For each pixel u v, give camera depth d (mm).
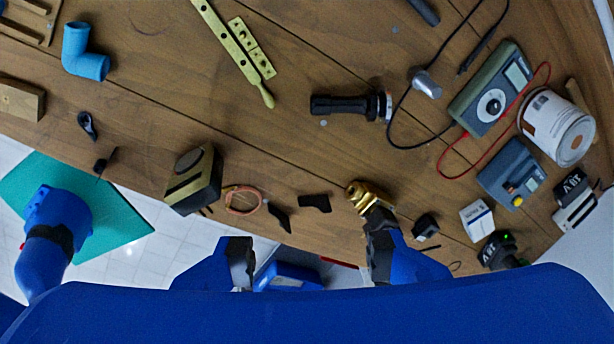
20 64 293
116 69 342
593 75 441
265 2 336
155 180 460
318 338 74
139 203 1561
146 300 85
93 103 361
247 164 476
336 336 75
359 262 693
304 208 556
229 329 77
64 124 366
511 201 592
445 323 75
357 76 421
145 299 86
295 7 346
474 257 805
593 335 59
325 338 74
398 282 126
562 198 658
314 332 76
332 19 363
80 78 335
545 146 457
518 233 787
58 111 351
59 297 81
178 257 1877
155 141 419
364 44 391
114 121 385
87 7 284
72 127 372
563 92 498
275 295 90
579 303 71
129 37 323
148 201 1565
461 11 377
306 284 1973
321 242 623
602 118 548
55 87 330
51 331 68
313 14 355
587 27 338
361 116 460
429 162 544
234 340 74
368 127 475
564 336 62
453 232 699
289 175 504
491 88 424
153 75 361
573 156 446
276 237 589
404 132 493
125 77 352
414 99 457
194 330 76
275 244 1955
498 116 460
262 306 85
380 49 399
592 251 795
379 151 508
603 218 794
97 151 406
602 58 366
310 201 526
